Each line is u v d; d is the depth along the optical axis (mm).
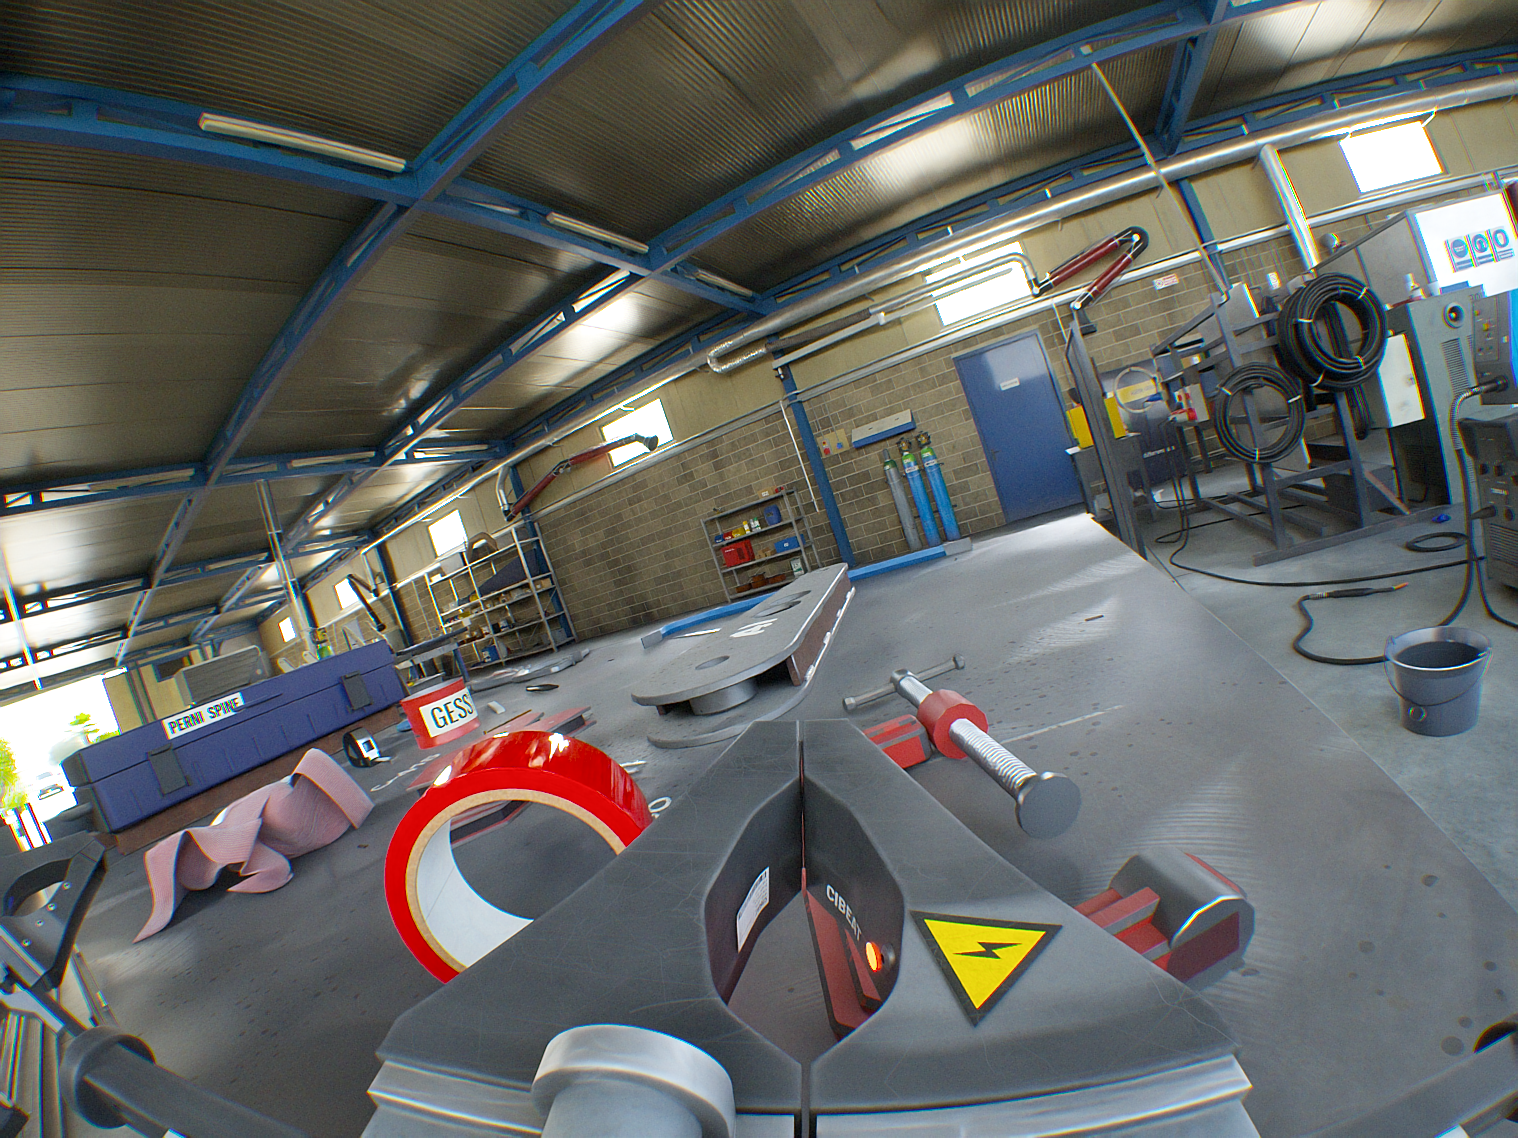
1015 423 8175
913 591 786
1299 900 124
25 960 164
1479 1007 66
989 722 329
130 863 583
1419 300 2244
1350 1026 83
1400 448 2851
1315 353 2345
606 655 1176
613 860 78
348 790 490
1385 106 4265
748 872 87
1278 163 5254
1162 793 203
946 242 7484
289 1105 152
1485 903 85
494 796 189
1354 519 2739
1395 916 100
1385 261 3735
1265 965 112
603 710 695
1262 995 105
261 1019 211
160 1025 207
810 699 487
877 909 79
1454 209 2889
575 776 198
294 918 324
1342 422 2543
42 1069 1191
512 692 1091
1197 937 113
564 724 481
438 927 191
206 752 782
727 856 78
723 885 77
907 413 8688
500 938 216
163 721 729
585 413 10859
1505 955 70
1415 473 2737
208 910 366
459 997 54
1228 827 167
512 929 225
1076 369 2958
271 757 887
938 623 583
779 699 488
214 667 12028
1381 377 2478
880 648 568
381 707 1128
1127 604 429
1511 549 1325
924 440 8606
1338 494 2885
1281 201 5433
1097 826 202
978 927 61
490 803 410
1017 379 8005
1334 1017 88
